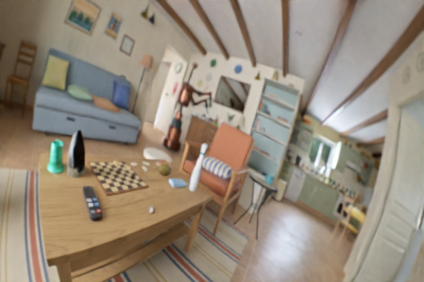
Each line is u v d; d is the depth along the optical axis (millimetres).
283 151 2978
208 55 4176
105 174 622
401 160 835
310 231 2506
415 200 614
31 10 664
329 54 1679
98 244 323
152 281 710
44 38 1093
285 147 2831
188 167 1623
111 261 538
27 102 1107
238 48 3273
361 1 739
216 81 4002
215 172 1595
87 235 320
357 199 3390
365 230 1142
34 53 985
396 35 581
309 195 4119
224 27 2731
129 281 631
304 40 1923
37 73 1169
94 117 1758
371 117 2143
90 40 1889
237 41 3014
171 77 4808
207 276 926
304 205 4213
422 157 575
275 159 2975
